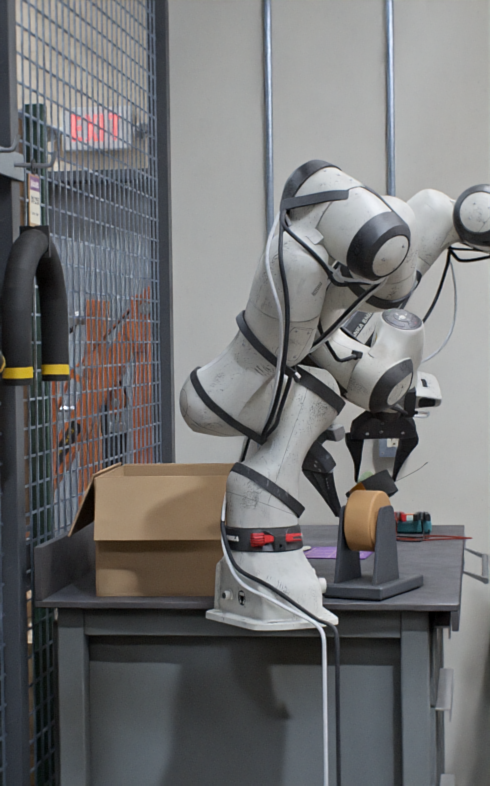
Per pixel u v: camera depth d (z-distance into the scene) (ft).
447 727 13.933
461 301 13.795
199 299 14.096
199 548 9.445
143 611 9.407
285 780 9.472
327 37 13.871
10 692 9.343
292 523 8.685
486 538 13.834
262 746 9.483
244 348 8.420
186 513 9.351
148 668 9.559
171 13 14.044
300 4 13.892
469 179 13.751
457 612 9.050
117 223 26.961
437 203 9.789
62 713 9.475
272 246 8.152
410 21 13.773
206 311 14.091
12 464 9.296
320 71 13.889
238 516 8.647
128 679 9.577
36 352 9.998
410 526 12.362
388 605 9.100
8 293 8.773
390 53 13.724
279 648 9.450
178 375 14.143
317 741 9.439
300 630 9.288
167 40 13.973
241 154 14.004
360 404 9.242
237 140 14.004
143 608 9.291
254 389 8.458
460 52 13.726
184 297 14.113
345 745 9.418
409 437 9.879
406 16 13.776
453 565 10.597
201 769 9.536
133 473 10.445
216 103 14.018
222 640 9.494
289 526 8.668
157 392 14.006
